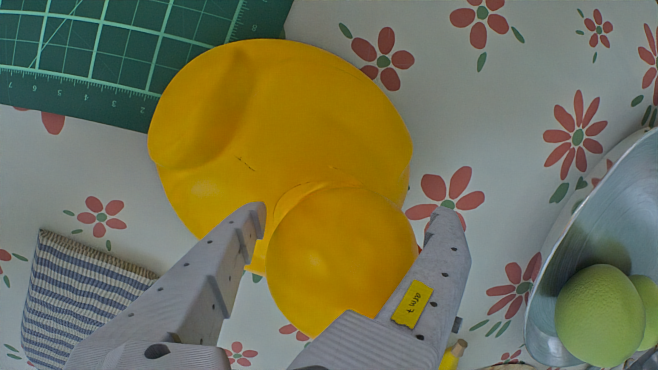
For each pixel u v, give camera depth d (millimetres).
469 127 165
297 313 113
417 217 199
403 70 147
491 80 149
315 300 106
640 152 167
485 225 205
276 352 266
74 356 74
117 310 220
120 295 212
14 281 208
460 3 125
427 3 127
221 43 135
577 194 184
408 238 109
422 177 183
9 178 165
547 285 241
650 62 124
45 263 193
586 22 120
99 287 207
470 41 137
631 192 188
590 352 200
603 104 151
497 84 150
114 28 125
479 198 192
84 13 119
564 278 238
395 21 133
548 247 203
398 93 154
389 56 143
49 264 193
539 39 132
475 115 161
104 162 167
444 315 74
